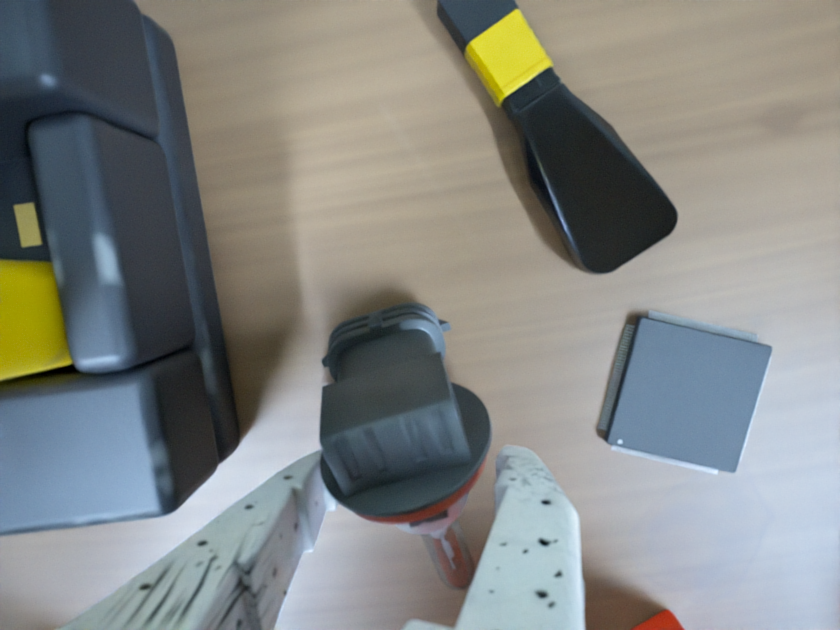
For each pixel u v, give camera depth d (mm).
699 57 115
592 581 126
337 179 120
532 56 108
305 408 125
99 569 130
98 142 83
